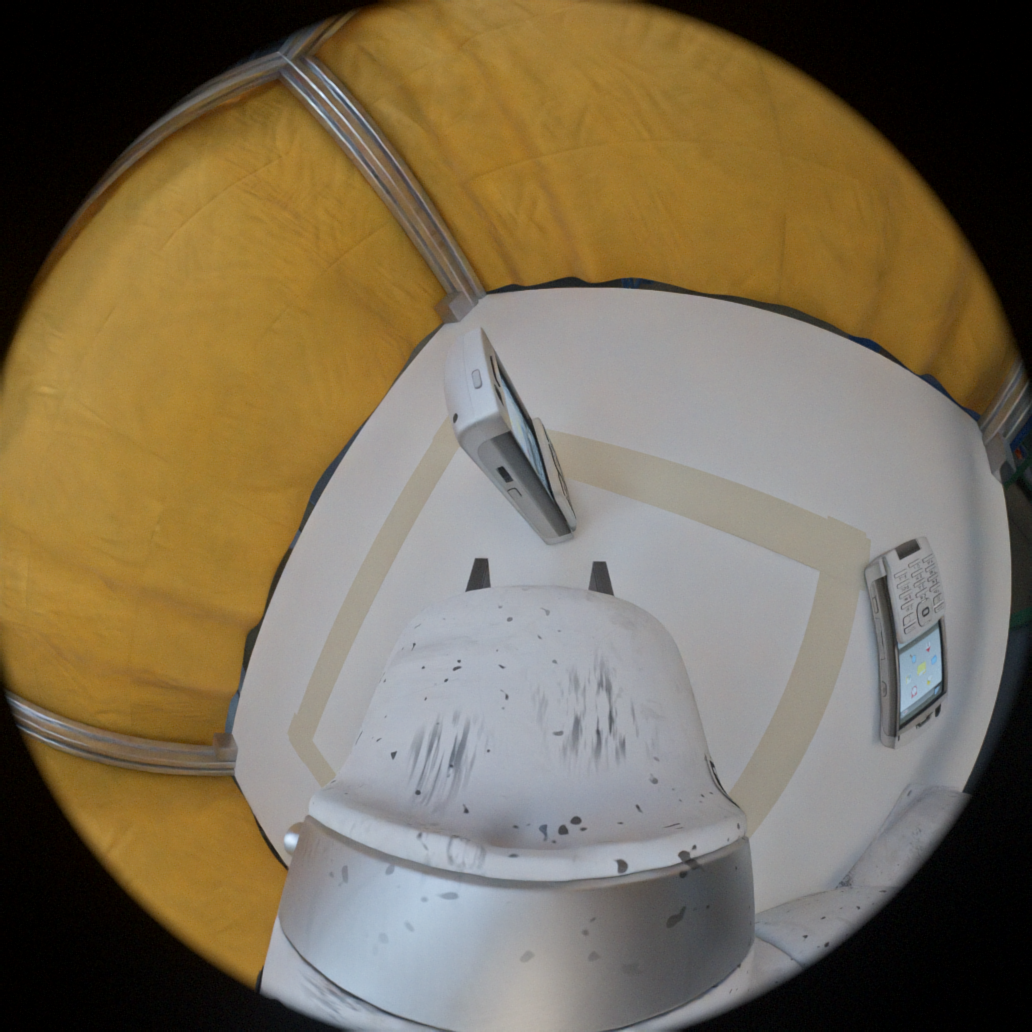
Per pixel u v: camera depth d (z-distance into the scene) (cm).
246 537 30.9
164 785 13.0
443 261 34.0
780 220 12.3
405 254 32.6
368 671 23.9
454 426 11.2
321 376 31.9
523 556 22.5
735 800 10.4
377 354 37.2
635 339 26.6
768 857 6.8
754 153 7.2
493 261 37.4
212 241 12.5
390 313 37.1
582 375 27.2
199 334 17.8
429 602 24.1
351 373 34.7
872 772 5.6
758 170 8.7
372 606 26.3
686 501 19.3
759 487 17.3
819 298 16.5
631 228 24.2
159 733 18.4
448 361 12.4
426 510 28.0
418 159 20.6
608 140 13.9
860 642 10.4
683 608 16.9
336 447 38.5
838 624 11.8
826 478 15.1
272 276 20.8
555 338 30.9
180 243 9.5
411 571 26.0
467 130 15.8
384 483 32.1
